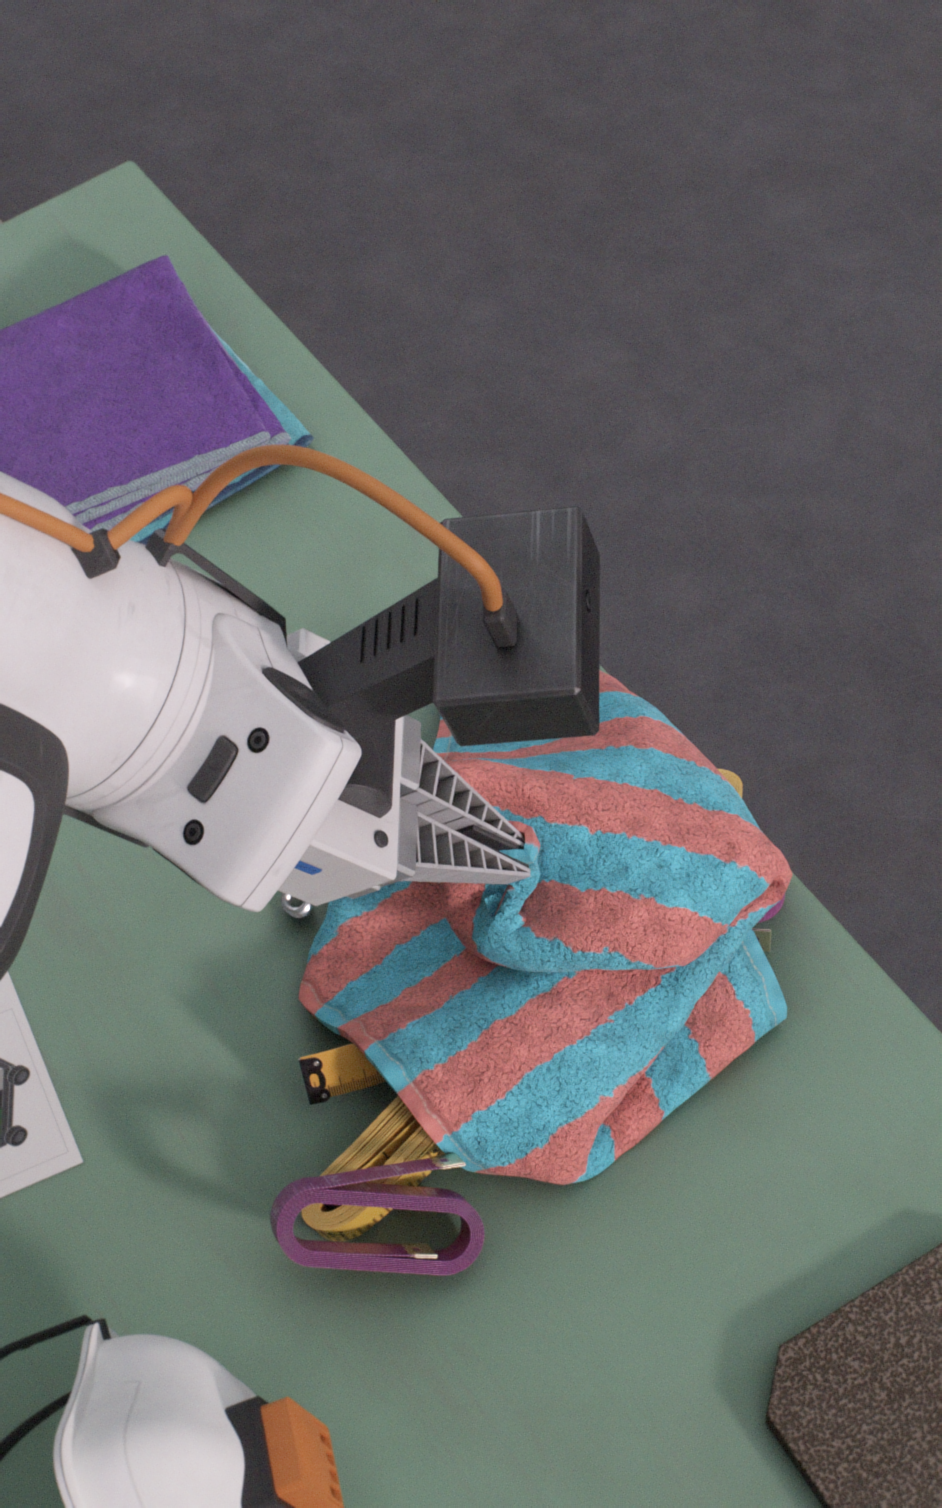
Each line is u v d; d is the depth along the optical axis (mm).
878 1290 933
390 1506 903
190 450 1161
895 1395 910
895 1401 909
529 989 970
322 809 783
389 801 865
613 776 983
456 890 977
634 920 952
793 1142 978
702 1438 913
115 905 1049
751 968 990
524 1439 915
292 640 874
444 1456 913
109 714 780
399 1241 960
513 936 962
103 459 1160
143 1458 797
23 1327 945
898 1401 909
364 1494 906
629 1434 915
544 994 969
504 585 779
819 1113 985
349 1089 979
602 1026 966
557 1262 953
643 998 975
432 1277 952
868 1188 966
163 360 1193
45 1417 909
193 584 810
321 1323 943
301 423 1196
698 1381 925
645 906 954
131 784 799
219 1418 825
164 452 1161
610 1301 944
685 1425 916
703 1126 983
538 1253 956
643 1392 924
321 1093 979
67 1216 970
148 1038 1013
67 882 1056
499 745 1036
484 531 788
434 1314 943
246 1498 812
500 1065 953
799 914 1036
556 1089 952
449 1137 948
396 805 885
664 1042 972
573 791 973
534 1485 906
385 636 802
